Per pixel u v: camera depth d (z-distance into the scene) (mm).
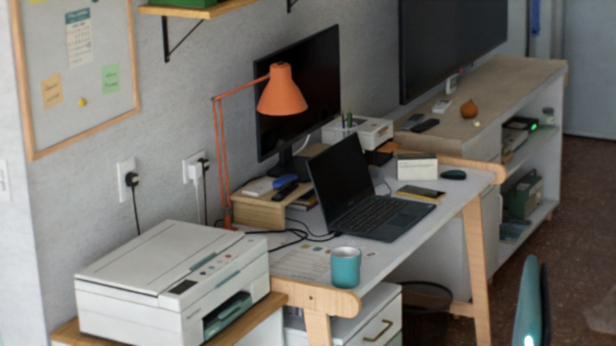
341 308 3271
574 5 6613
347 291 3256
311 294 3305
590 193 6007
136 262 3143
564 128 6876
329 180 3769
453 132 4562
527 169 5709
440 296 4724
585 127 6811
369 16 4611
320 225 3779
